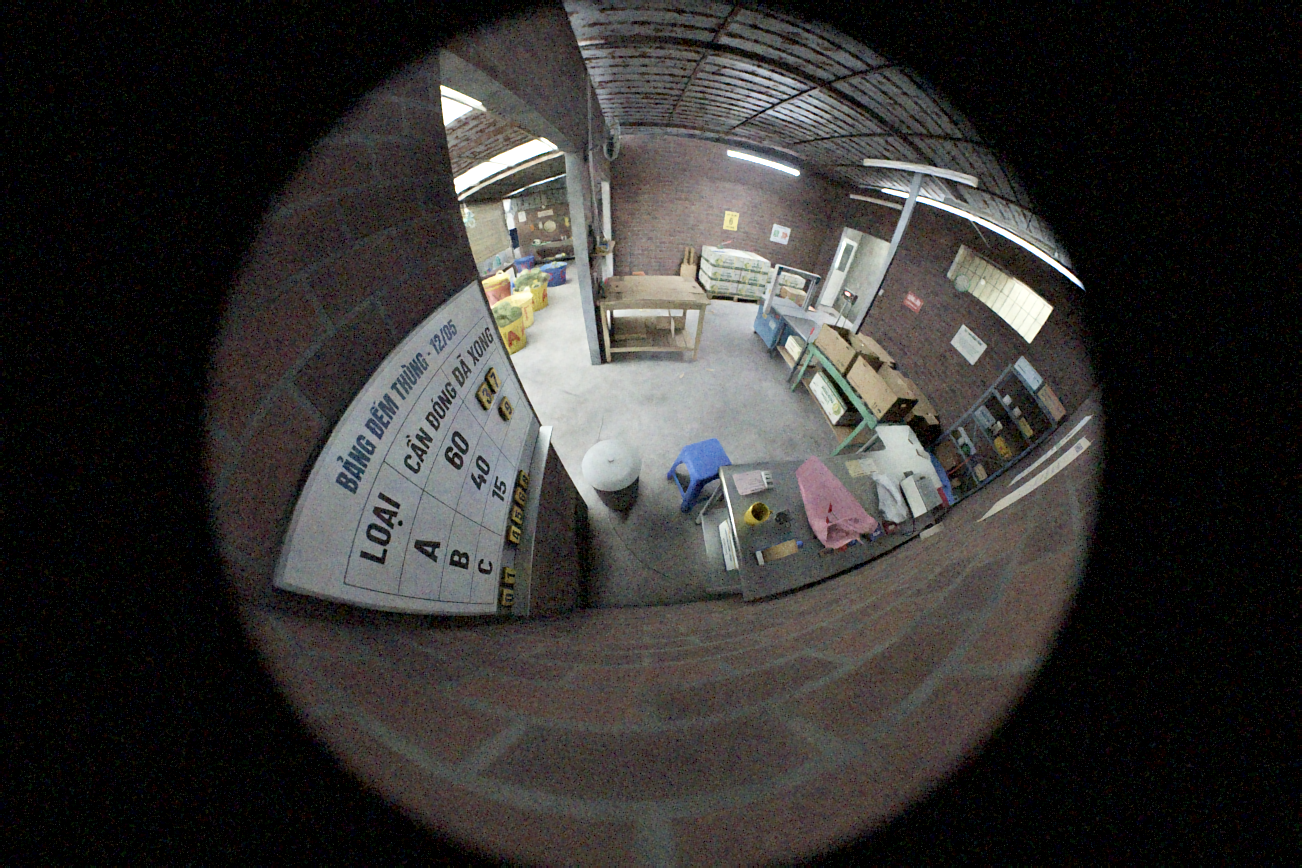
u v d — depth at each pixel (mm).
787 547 691
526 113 318
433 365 325
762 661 194
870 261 3365
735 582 1244
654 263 4417
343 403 153
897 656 84
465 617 338
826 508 936
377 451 208
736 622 470
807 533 874
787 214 3305
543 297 3750
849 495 973
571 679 184
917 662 61
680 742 76
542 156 2329
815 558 806
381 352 211
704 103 1090
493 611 426
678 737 82
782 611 464
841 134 853
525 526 655
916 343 2269
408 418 273
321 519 104
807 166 2310
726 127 1668
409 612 201
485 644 254
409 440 275
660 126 1762
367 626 123
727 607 804
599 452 1466
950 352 1685
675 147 2352
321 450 116
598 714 114
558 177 4257
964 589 97
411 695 60
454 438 398
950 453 1705
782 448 2122
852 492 985
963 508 778
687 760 58
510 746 55
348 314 135
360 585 134
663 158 2544
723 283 4181
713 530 1445
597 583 1417
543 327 3418
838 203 2722
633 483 1441
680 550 1575
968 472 1528
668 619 695
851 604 299
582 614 911
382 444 218
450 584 316
